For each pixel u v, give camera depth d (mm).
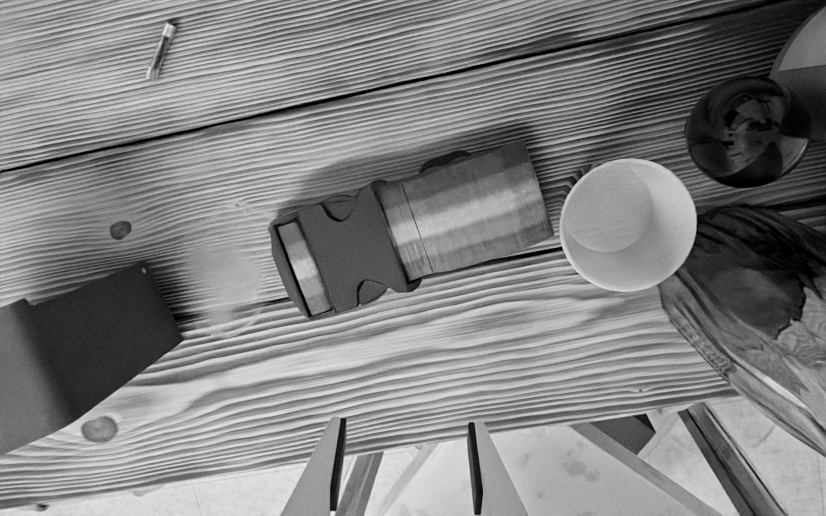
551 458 617
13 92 400
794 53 334
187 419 431
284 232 371
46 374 307
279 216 400
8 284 423
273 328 414
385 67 379
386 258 368
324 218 367
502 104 377
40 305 317
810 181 371
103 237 412
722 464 946
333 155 391
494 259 402
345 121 386
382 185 366
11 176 410
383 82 381
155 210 406
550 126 377
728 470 930
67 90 397
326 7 375
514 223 362
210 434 431
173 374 426
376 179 391
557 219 387
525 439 616
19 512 1510
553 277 393
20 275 421
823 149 367
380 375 414
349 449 425
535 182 368
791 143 287
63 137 402
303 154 392
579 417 408
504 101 377
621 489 617
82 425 438
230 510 1464
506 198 362
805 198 373
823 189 371
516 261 394
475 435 221
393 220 368
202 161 398
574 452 614
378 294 375
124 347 363
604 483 618
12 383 304
